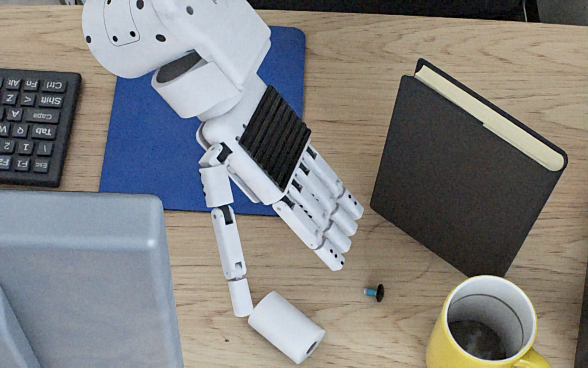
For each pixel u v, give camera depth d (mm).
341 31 1056
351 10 1357
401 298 902
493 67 1043
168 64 785
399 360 872
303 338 838
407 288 908
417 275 915
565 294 913
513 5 1401
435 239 906
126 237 437
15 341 501
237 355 866
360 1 1343
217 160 750
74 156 959
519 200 775
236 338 874
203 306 888
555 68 1048
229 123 757
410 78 760
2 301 475
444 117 764
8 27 1036
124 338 532
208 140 762
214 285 899
